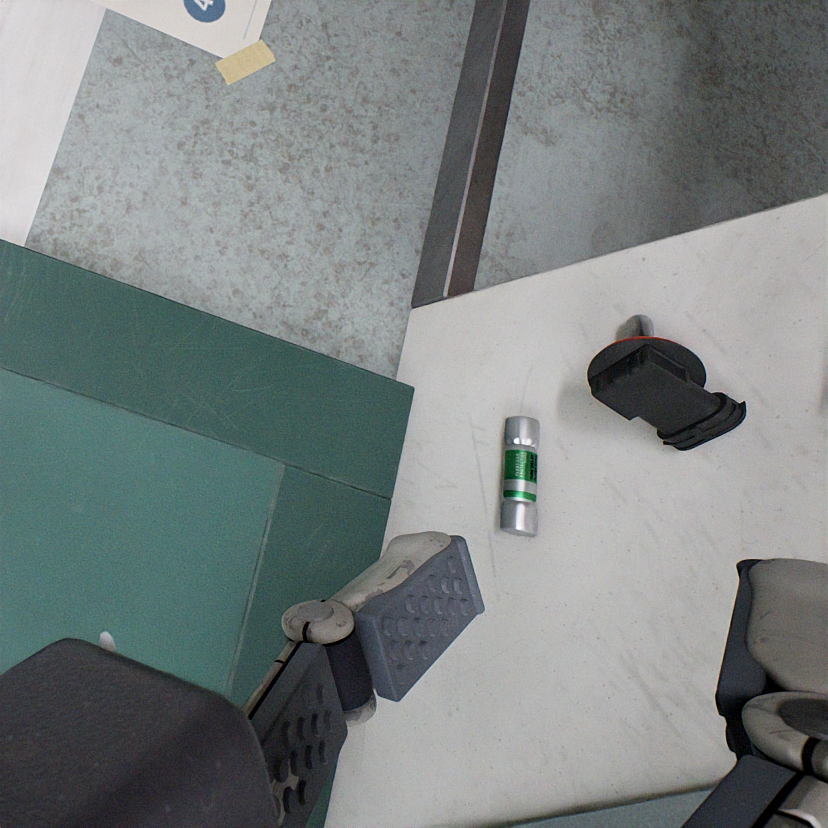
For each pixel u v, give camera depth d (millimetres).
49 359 336
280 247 400
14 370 332
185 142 400
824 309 197
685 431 213
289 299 396
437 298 383
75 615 323
